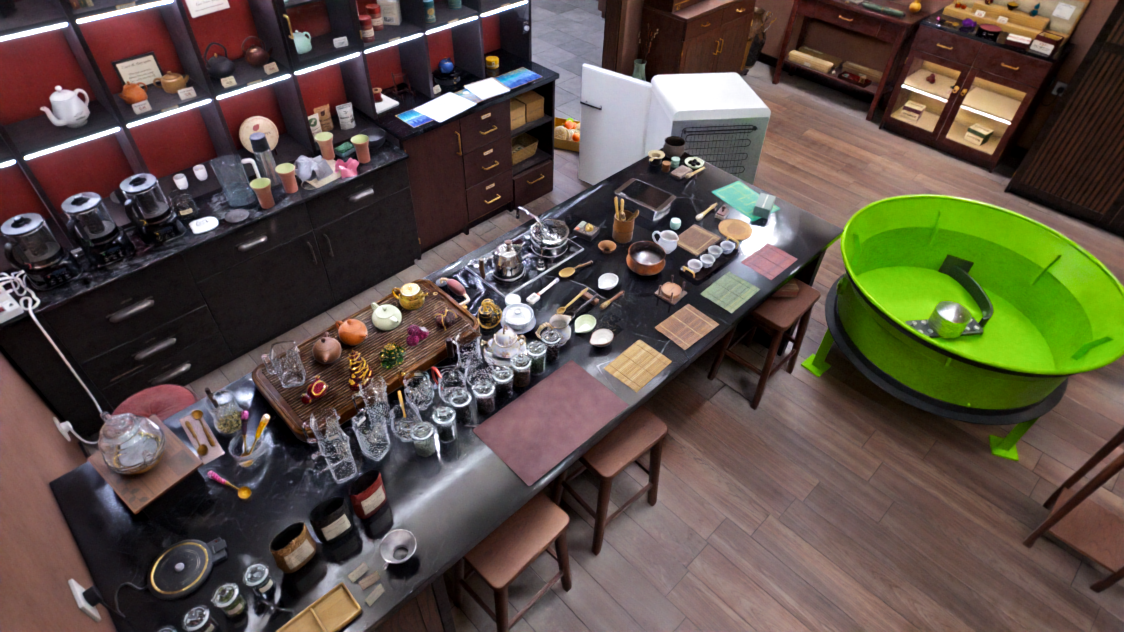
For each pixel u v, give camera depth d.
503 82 3.806
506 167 4.032
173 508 1.843
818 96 5.647
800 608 2.504
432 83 3.595
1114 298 2.835
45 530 1.579
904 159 4.920
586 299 2.492
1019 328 3.196
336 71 3.452
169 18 2.708
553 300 2.495
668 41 4.929
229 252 2.934
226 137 2.955
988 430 3.129
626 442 2.369
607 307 2.474
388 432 2.044
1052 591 2.573
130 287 2.698
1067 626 2.479
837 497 2.851
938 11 4.787
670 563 2.621
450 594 2.513
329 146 3.231
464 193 3.889
